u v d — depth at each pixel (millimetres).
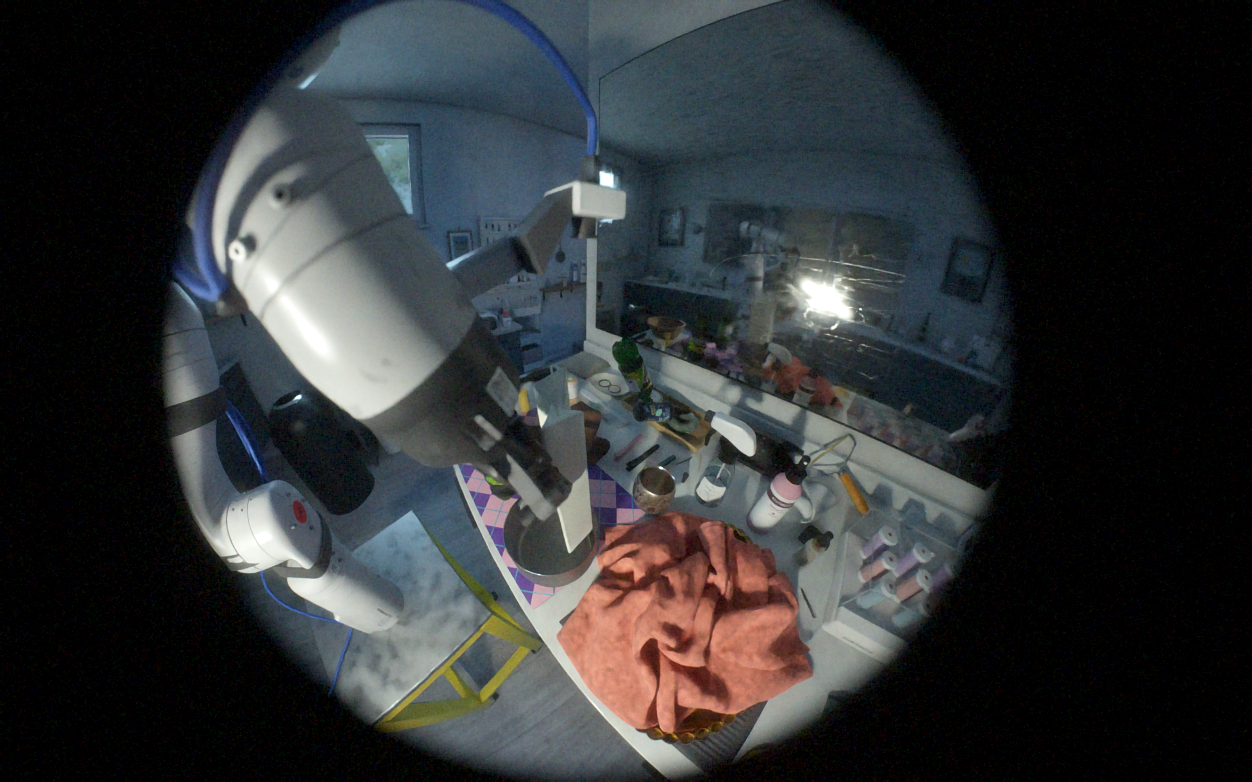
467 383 86
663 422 617
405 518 410
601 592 243
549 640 208
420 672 169
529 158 1884
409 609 252
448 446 87
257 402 975
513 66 996
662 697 128
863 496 332
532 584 274
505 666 432
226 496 94
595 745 287
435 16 498
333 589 153
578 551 324
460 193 1641
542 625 225
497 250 113
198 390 76
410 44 616
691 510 387
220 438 558
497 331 1643
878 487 313
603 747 280
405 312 64
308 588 128
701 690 128
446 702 233
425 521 1031
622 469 484
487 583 806
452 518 1076
